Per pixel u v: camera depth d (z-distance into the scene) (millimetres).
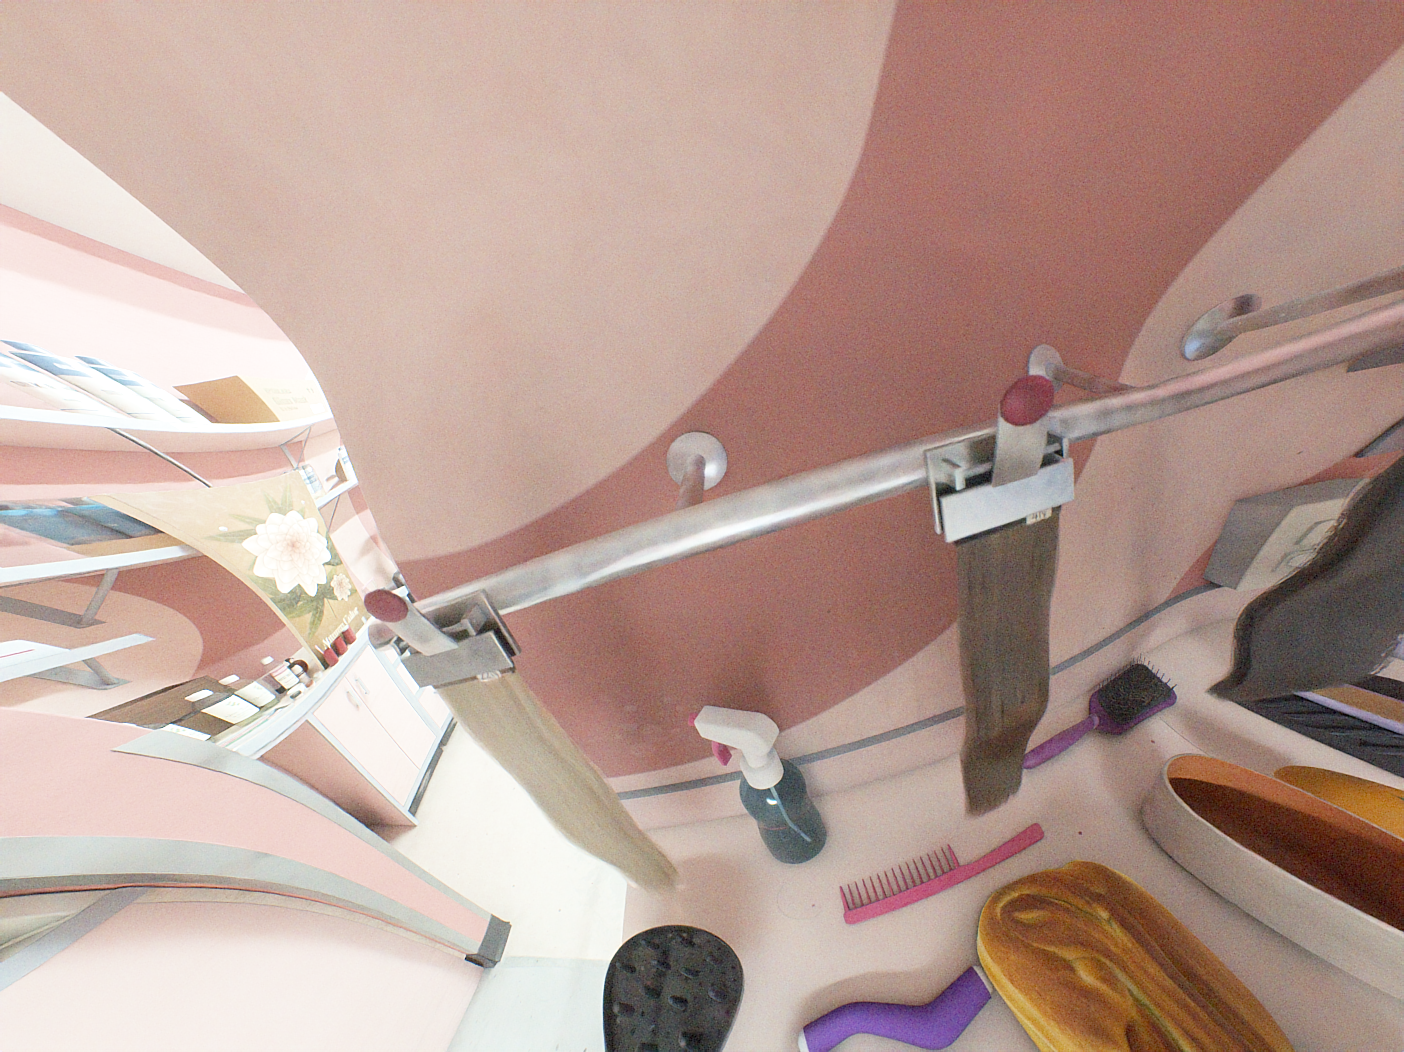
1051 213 241
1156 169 235
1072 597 404
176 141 220
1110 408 180
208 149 220
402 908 830
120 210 1447
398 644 207
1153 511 362
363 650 1703
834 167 237
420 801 1741
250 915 681
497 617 215
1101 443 330
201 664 1321
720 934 363
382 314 259
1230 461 338
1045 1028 218
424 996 858
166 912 634
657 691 427
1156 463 337
